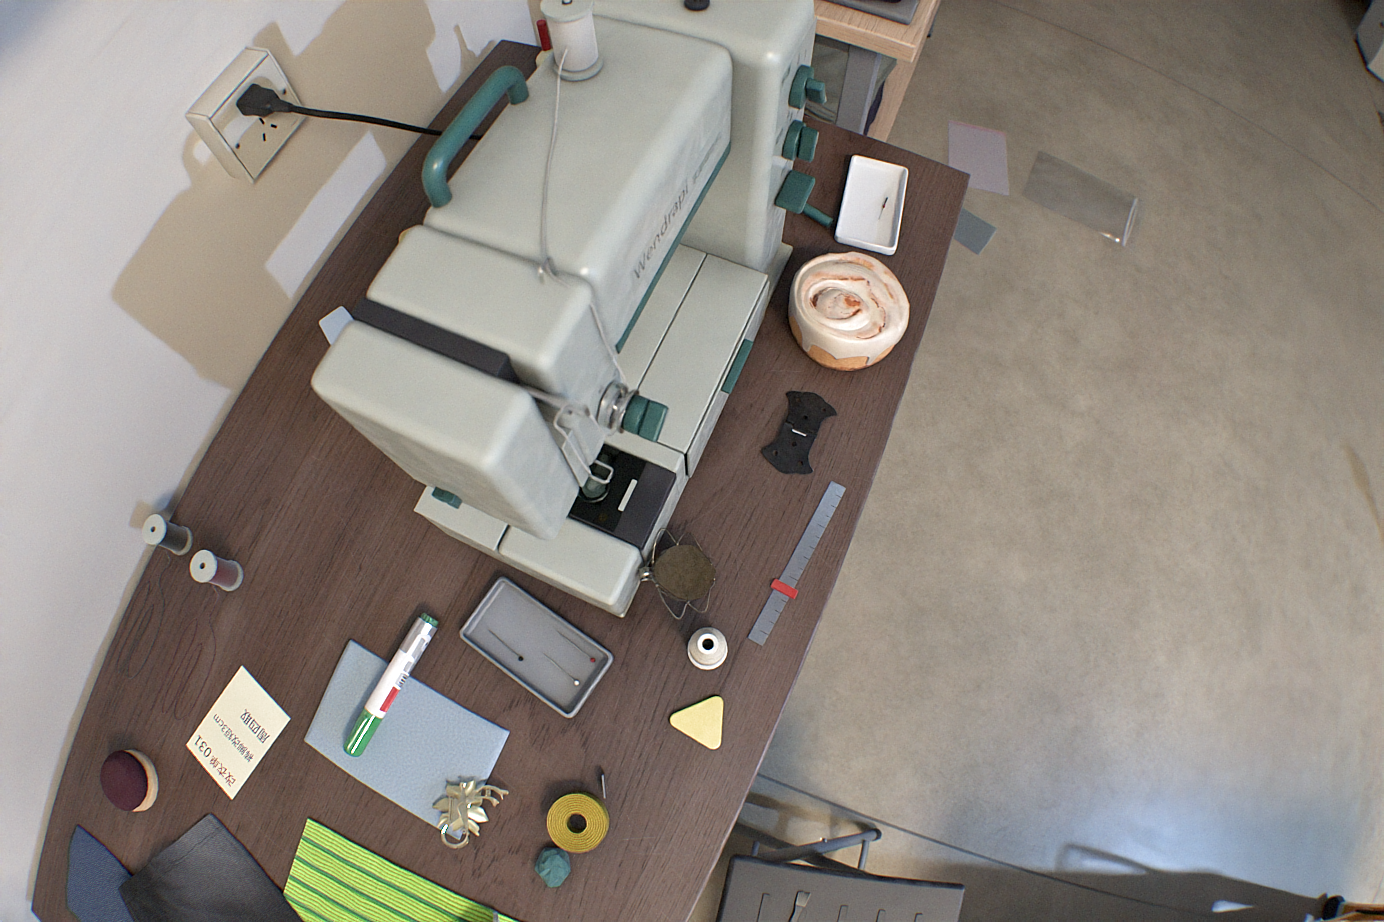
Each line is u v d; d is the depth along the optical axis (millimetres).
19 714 468
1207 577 1273
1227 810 1096
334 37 592
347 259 702
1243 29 1950
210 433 653
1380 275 1545
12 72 302
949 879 1107
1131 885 1067
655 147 356
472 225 342
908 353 641
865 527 1347
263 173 591
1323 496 1317
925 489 1368
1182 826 1098
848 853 1137
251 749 529
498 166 354
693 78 373
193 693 547
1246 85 1820
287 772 524
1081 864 1095
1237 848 1062
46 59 326
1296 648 1200
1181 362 1450
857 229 688
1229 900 1022
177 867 480
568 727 537
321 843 500
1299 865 1020
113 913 461
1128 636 1244
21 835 467
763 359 643
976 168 1653
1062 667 1232
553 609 570
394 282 331
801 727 1221
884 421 618
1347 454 1350
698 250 594
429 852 502
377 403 308
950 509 1352
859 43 683
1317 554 1270
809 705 1235
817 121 746
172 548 577
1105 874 1082
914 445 1401
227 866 488
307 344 667
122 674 551
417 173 739
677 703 541
